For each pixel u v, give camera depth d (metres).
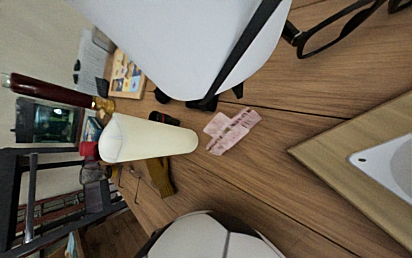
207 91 0.053
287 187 0.147
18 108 0.779
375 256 0.107
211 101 0.200
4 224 0.462
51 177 1.302
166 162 0.263
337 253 0.121
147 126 0.126
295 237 0.140
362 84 0.115
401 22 0.104
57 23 0.891
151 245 0.102
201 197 0.221
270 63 0.162
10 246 0.493
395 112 0.096
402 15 0.104
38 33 0.850
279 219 0.150
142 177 0.345
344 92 0.122
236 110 0.188
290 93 0.148
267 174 0.160
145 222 0.328
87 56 1.024
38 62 0.905
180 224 0.116
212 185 0.208
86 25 1.004
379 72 0.110
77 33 0.987
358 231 0.113
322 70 0.132
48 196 1.362
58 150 0.685
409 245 0.090
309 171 0.135
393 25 0.106
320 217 0.129
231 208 0.187
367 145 0.104
